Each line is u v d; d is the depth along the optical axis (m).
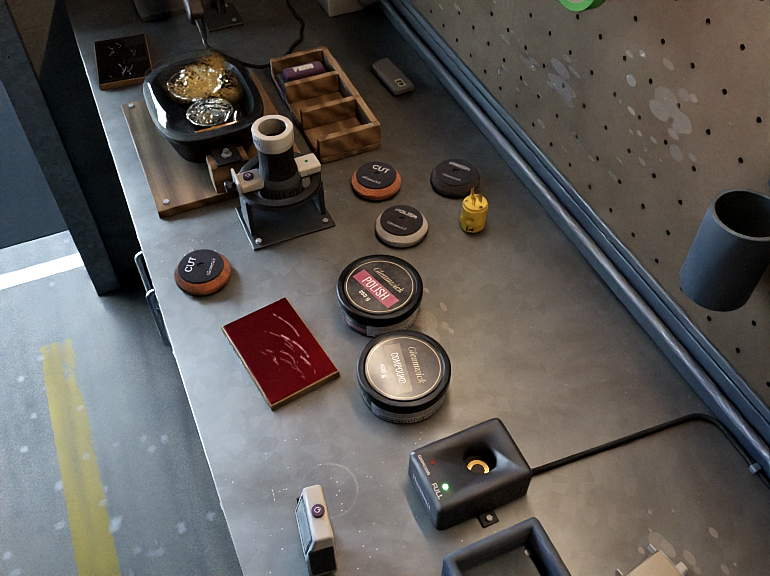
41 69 1.781
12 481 1.871
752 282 0.741
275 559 0.840
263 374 0.982
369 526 0.864
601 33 0.923
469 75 1.279
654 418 0.956
